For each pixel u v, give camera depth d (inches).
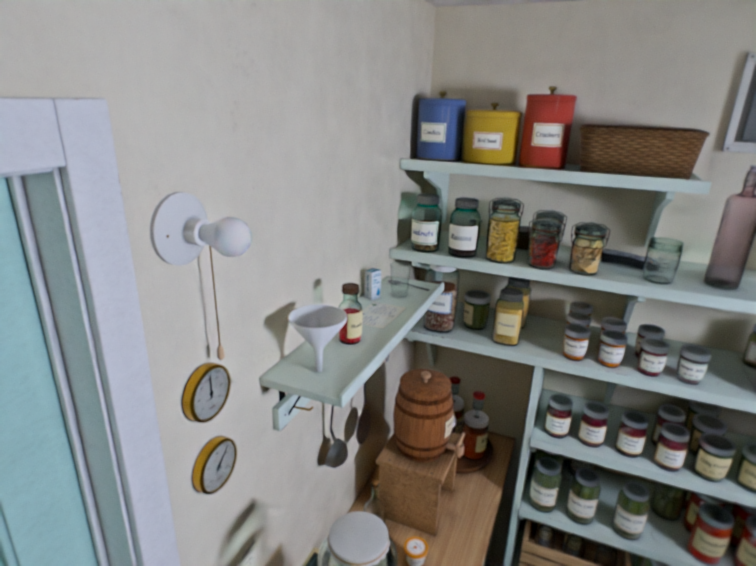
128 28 25.44
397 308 55.61
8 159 20.69
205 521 38.24
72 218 24.04
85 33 23.45
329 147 46.34
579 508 67.01
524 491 73.34
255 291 39.28
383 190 60.11
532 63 63.97
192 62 29.64
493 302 76.41
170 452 33.40
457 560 60.38
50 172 23.26
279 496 48.55
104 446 28.93
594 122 63.34
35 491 28.11
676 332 67.48
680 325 67.00
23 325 25.94
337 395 39.42
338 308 42.66
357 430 60.85
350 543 36.44
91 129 23.81
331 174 47.54
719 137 58.79
